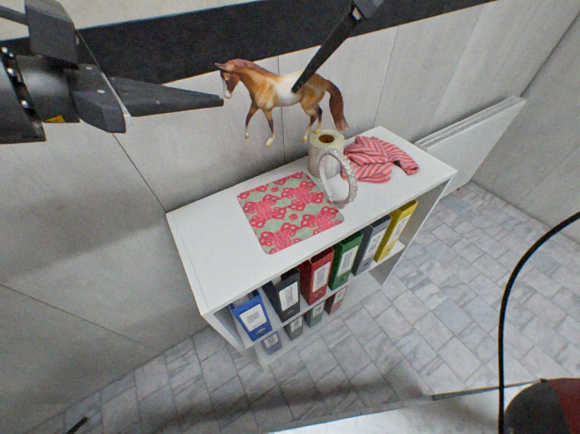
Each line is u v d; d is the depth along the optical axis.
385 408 0.956
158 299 0.926
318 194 0.667
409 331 1.259
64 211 0.539
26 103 0.212
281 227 0.598
